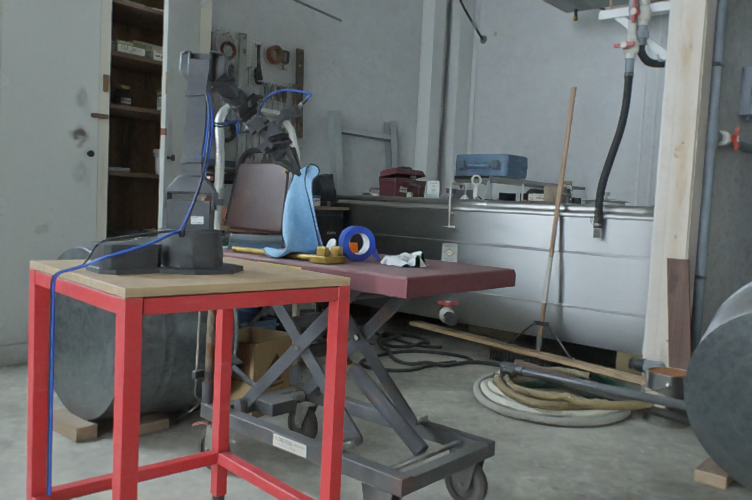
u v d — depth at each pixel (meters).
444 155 6.105
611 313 3.324
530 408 2.608
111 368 2.107
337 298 1.403
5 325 3.010
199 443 2.003
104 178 3.292
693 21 2.926
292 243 1.735
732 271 3.607
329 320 1.423
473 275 1.634
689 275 2.938
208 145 1.317
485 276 1.674
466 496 1.819
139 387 1.130
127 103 3.611
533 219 3.584
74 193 3.190
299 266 1.660
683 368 2.872
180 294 1.166
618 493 1.965
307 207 1.790
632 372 3.268
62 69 3.103
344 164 5.225
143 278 1.239
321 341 3.298
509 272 1.758
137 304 1.116
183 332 2.191
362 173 5.383
